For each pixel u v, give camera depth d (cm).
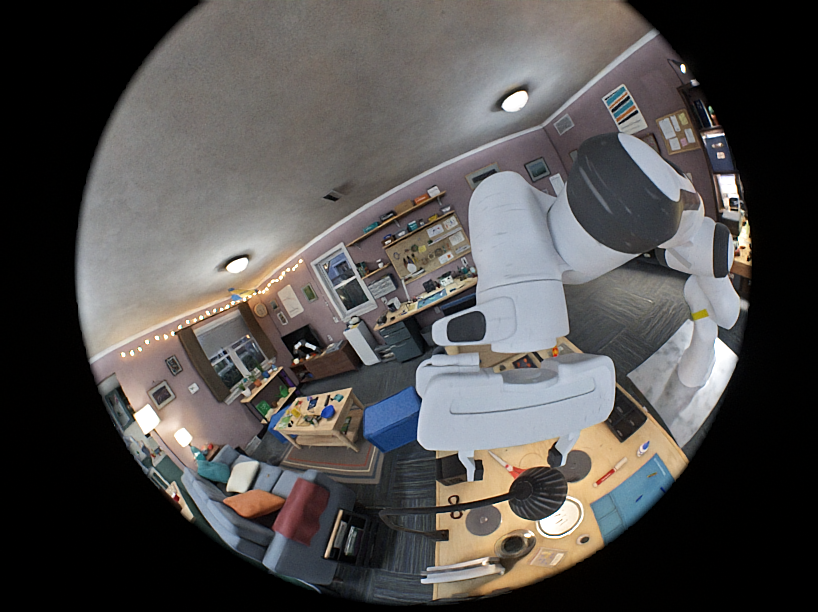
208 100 27.2
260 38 20.6
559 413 10.5
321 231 283.3
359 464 115.9
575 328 148.9
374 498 78.2
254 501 34.9
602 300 150.6
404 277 276.5
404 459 111.6
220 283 185.3
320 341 313.9
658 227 5.3
